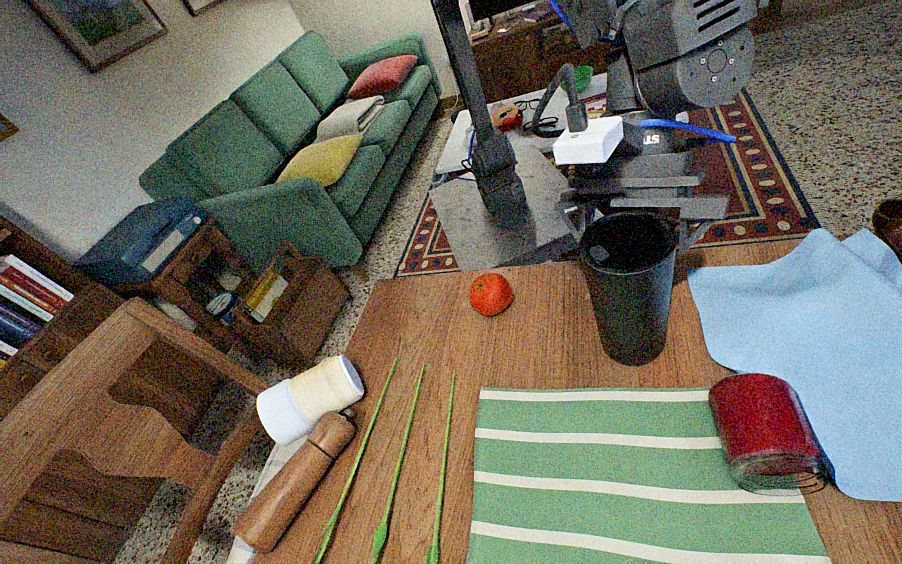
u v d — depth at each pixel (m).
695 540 0.353
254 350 2.009
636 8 0.291
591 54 2.327
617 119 0.271
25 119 1.540
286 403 0.530
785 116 1.793
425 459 0.492
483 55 2.453
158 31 1.998
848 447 0.359
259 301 1.771
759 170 1.629
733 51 0.270
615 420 0.443
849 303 0.397
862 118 1.628
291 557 0.470
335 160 1.885
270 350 1.761
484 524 0.418
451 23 0.717
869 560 0.311
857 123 1.620
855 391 0.385
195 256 1.668
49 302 1.349
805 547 0.325
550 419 0.469
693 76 0.270
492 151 0.890
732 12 0.271
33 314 1.323
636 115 0.332
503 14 2.650
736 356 0.438
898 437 0.352
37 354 1.281
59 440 0.636
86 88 1.726
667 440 0.413
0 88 1.483
